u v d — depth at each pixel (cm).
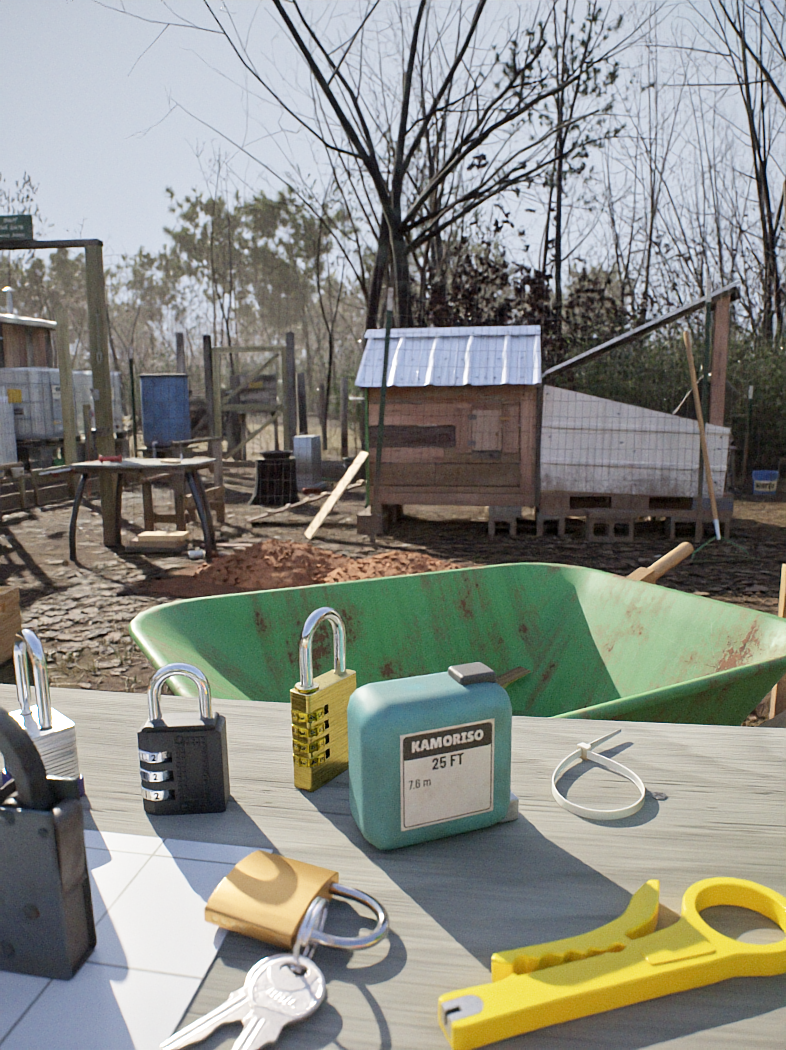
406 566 373.5
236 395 1226.7
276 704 47.9
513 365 512.5
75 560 458.1
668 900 28.4
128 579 404.6
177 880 29.8
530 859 31.2
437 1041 22.1
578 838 32.7
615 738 42.5
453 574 146.0
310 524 585.5
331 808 35.5
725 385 505.2
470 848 32.1
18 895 23.9
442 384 503.9
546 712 139.4
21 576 415.8
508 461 519.4
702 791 36.4
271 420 1013.7
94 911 27.9
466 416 517.1
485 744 31.9
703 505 504.7
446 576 145.0
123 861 31.1
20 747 23.6
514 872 30.4
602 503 553.5
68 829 24.0
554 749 41.3
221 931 26.9
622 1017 22.8
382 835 31.0
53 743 35.3
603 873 30.2
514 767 39.3
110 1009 23.2
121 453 1235.9
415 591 140.5
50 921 23.9
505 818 33.8
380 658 132.8
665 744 41.6
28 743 24.0
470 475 525.3
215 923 26.6
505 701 32.4
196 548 489.7
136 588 387.3
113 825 34.0
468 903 28.5
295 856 31.6
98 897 28.7
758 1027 22.2
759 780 37.3
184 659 97.8
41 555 474.4
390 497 537.1
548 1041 22.0
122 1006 23.3
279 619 125.7
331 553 417.8
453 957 25.6
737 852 31.3
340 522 590.3
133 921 27.4
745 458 823.8
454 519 596.5
